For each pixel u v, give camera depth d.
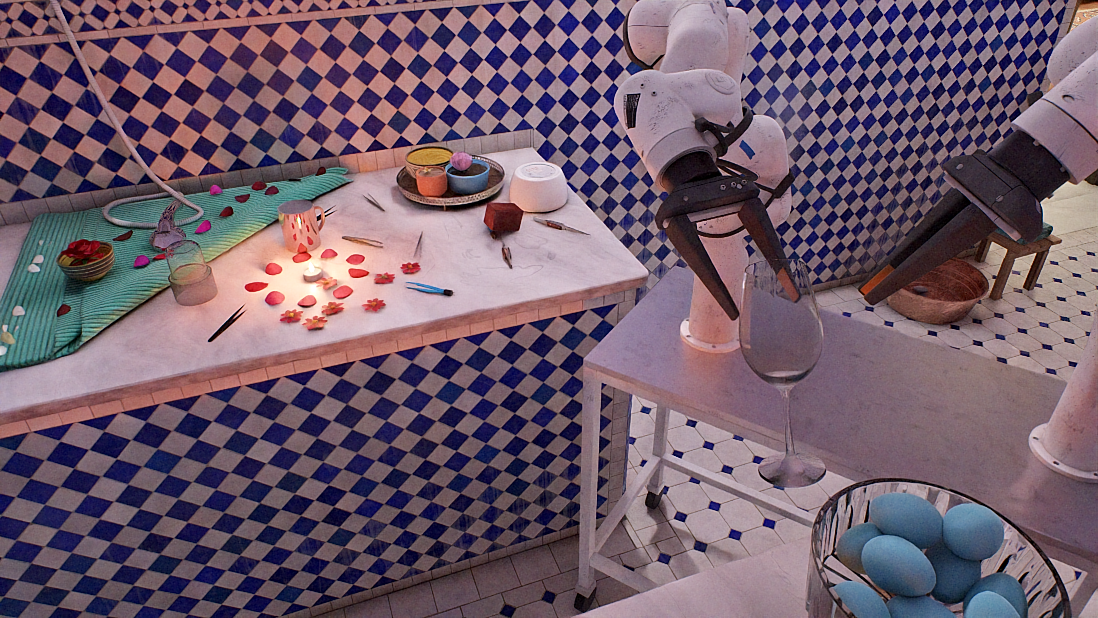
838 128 2.629
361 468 1.645
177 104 1.846
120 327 1.487
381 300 1.552
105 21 1.706
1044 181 0.635
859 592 0.786
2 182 1.799
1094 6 7.111
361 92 1.989
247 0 1.786
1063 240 3.376
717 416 1.311
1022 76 2.813
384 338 1.482
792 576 1.003
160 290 1.579
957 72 2.691
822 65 2.472
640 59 1.149
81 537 1.481
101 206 1.906
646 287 2.700
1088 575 1.491
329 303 1.540
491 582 1.918
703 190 0.811
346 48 1.921
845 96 2.566
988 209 0.662
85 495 1.435
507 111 2.162
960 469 1.185
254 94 1.898
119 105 1.802
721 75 0.901
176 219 1.813
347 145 2.048
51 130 1.779
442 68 2.033
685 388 1.351
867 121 2.660
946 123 2.802
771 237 0.803
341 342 1.452
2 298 1.552
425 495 1.759
